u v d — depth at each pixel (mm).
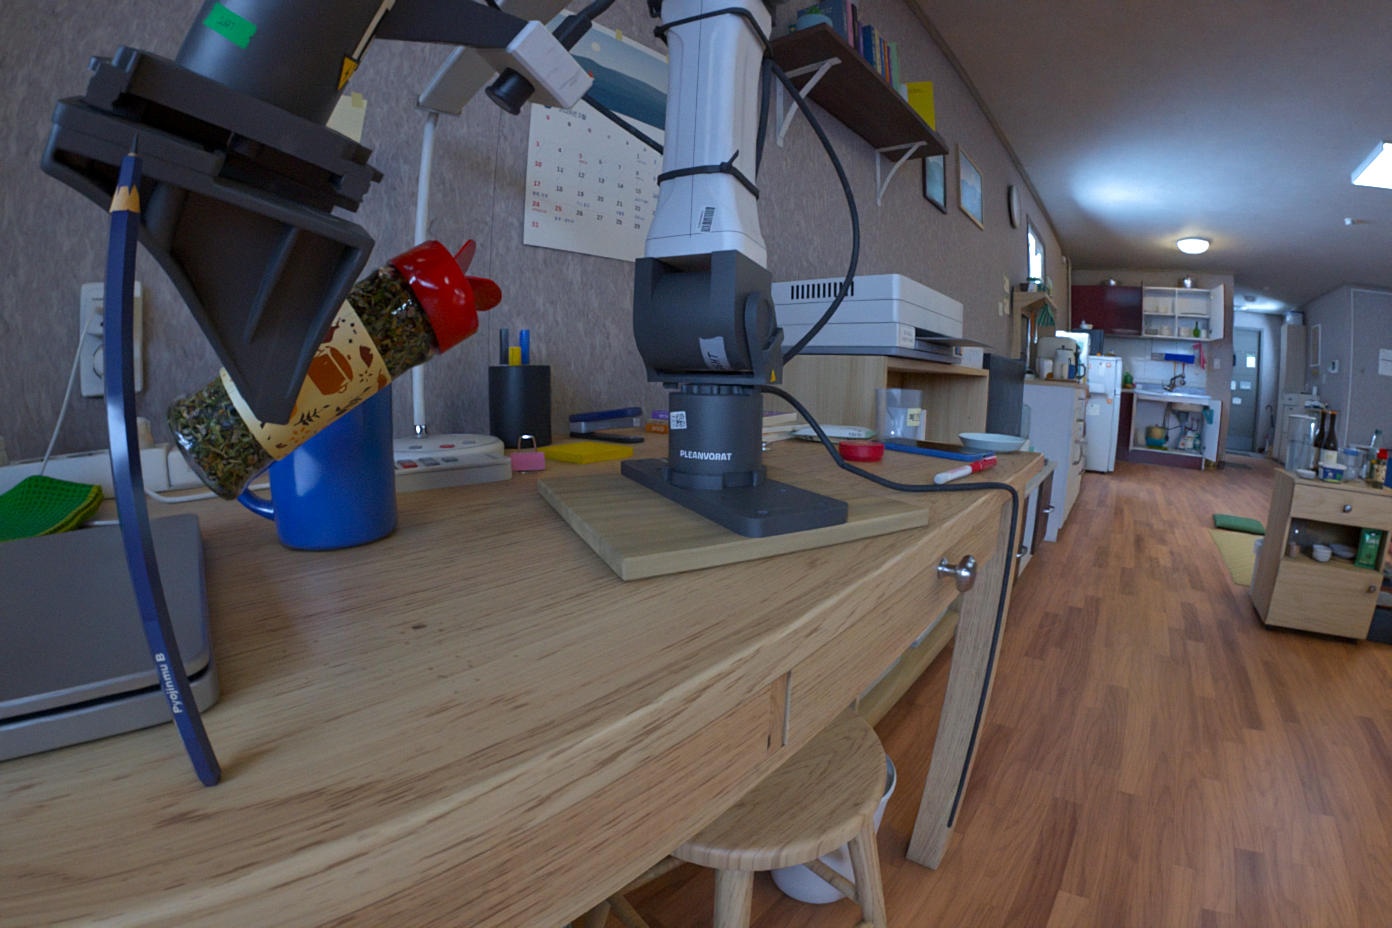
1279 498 1464
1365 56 948
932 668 1469
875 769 478
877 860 525
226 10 82
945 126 2028
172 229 96
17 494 208
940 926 641
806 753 512
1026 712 1207
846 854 685
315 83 113
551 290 783
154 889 52
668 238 312
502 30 149
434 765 113
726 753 247
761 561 274
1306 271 3872
